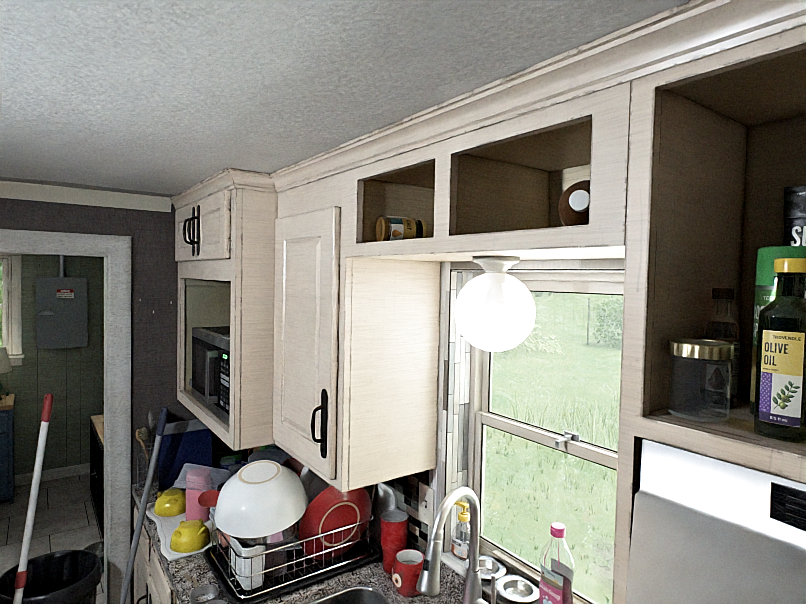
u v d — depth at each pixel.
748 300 0.836
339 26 0.656
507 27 0.649
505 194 1.075
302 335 1.465
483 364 1.513
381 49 0.719
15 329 4.197
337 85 0.859
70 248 2.007
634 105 0.671
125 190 2.017
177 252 2.155
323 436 1.352
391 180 1.302
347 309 1.311
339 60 0.759
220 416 1.769
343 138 1.188
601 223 0.711
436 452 1.511
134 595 2.145
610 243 0.700
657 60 0.635
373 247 1.192
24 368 4.253
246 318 1.623
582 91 0.728
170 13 0.632
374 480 1.382
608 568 1.163
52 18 0.651
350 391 1.326
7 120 1.101
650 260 0.660
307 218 1.433
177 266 2.250
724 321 0.819
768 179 0.813
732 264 0.827
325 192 1.389
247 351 1.630
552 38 0.676
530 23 0.637
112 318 2.102
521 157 1.028
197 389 2.021
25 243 1.922
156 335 2.211
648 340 0.665
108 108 1.006
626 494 0.682
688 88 0.677
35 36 0.702
